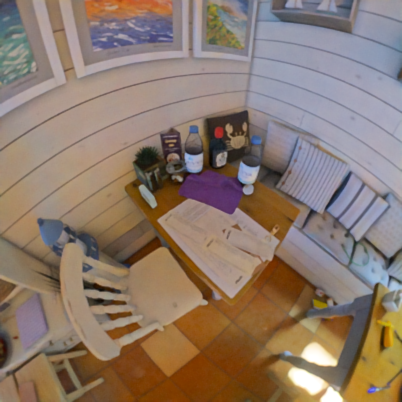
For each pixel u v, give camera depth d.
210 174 0.811
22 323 0.328
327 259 0.865
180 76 0.667
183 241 0.575
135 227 1.110
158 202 0.690
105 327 0.344
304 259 1.049
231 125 1.058
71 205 0.617
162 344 0.804
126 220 1.000
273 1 0.396
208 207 0.682
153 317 0.612
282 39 0.640
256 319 0.952
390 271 0.608
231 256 0.541
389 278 0.610
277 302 1.031
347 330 0.767
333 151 0.880
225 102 1.028
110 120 0.564
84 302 0.354
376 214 0.678
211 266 0.516
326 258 0.869
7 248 0.334
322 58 0.565
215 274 0.499
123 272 0.703
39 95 0.271
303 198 0.991
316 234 0.870
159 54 0.487
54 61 0.232
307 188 0.942
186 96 0.780
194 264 0.520
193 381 0.632
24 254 0.436
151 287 0.714
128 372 0.613
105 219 0.849
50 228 0.426
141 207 0.668
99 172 0.668
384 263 0.671
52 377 0.255
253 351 0.786
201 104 0.895
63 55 0.252
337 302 0.940
